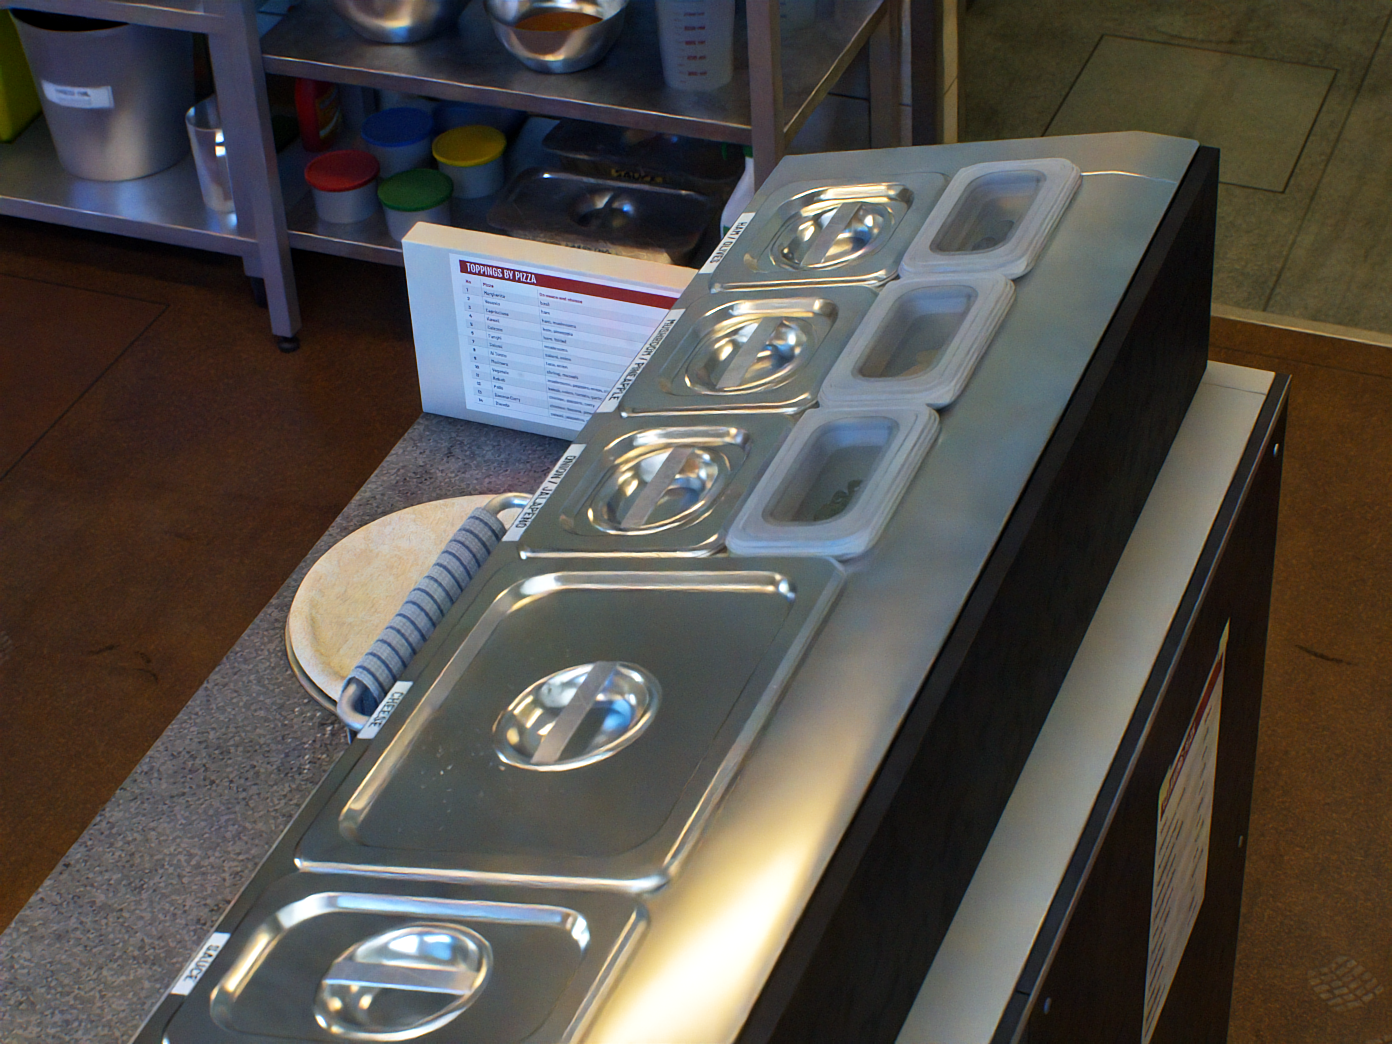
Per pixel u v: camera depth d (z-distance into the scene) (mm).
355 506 2616
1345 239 4544
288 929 1699
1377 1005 3233
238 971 1670
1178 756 2192
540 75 4066
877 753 1701
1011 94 4978
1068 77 5017
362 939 1666
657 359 2158
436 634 1934
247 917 1707
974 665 1801
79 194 4623
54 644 3900
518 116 4557
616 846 1677
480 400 2692
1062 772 1995
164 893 2223
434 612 1994
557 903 1633
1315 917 3352
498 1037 1560
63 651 3887
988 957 1857
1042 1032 1893
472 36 4175
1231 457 2279
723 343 2173
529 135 4543
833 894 1615
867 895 1663
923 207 2246
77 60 4488
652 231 4165
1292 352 4296
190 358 4452
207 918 2198
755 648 1809
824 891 1618
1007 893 1903
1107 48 5097
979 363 2032
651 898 1627
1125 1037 2229
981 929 1878
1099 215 2173
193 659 3858
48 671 3854
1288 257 4510
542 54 4016
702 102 3975
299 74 4165
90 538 4090
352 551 2541
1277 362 4277
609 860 1653
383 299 4555
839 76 4072
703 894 1616
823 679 1760
